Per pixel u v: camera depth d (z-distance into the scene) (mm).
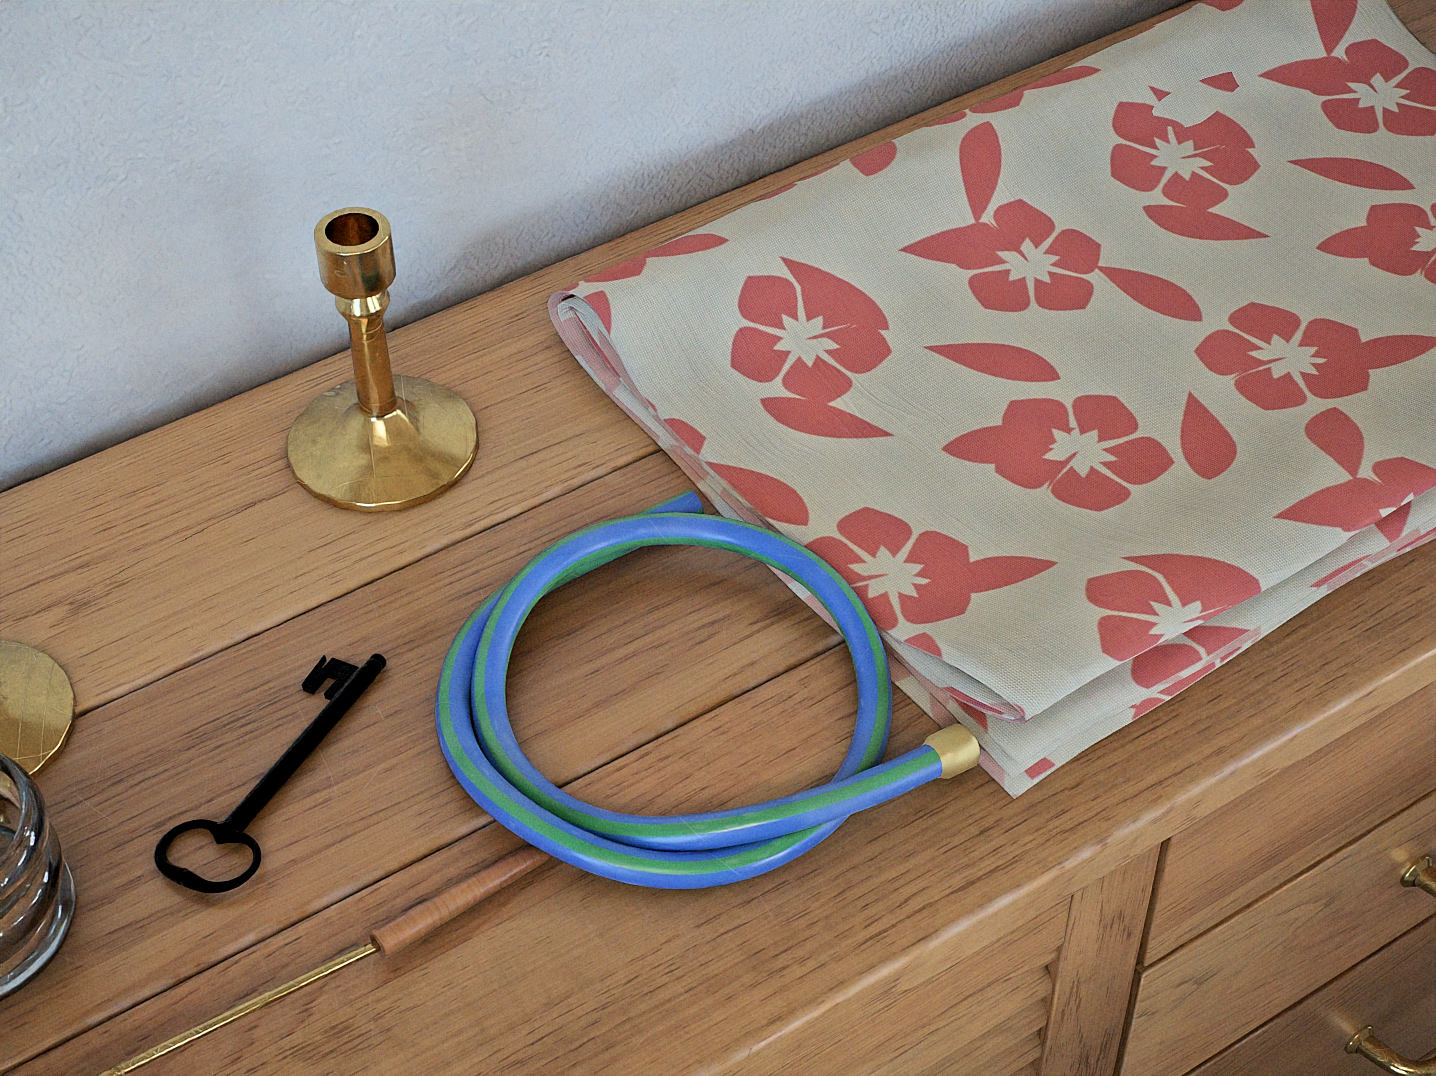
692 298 1155
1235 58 1306
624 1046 895
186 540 1086
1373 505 1055
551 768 990
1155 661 1019
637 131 1225
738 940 929
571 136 1200
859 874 951
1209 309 1180
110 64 1022
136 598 1061
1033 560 1053
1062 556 1052
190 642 1042
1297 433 1105
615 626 1046
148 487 1111
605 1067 889
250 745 1000
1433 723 1111
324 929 934
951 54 1327
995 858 956
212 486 1111
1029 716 965
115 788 985
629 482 1111
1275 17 1323
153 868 956
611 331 1138
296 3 1057
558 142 1198
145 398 1146
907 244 1205
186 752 998
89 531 1091
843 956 923
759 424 1118
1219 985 1159
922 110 1342
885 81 1309
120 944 930
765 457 1101
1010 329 1171
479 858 958
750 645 1038
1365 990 1287
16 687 1008
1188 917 1085
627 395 1144
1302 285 1193
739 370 1143
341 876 952
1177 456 1105
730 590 1061
